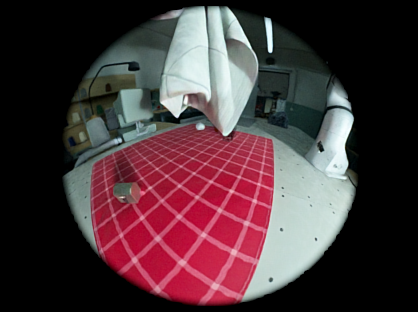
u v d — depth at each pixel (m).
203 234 0.102
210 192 0.168
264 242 0.085
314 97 1.383
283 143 0.403
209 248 0.086
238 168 0.230
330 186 0.140
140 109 0.371
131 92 0.298
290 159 0.270
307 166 0.230
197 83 0.089
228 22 0.053
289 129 0.782
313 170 0.209
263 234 0.095
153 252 0.072
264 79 4.227
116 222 0.090
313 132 1.785
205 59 0.082
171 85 0.089
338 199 0.099
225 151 0.308
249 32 1.004
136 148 0.326
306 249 0.057
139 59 1.036
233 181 0.192
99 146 0.281
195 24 0.054
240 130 0.553
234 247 0.086
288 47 1.053
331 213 0.083
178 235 0.098
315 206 0.111
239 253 0.078
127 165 0.226
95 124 0.260
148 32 0.772
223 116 0.124
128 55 0.824
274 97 6.872
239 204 0.144
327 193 0.126
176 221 0.116
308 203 0.121
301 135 0.622
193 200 0.151
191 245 0.088
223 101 0.112
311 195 0.135
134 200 0.127
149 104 0.402
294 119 2.014
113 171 0.195
